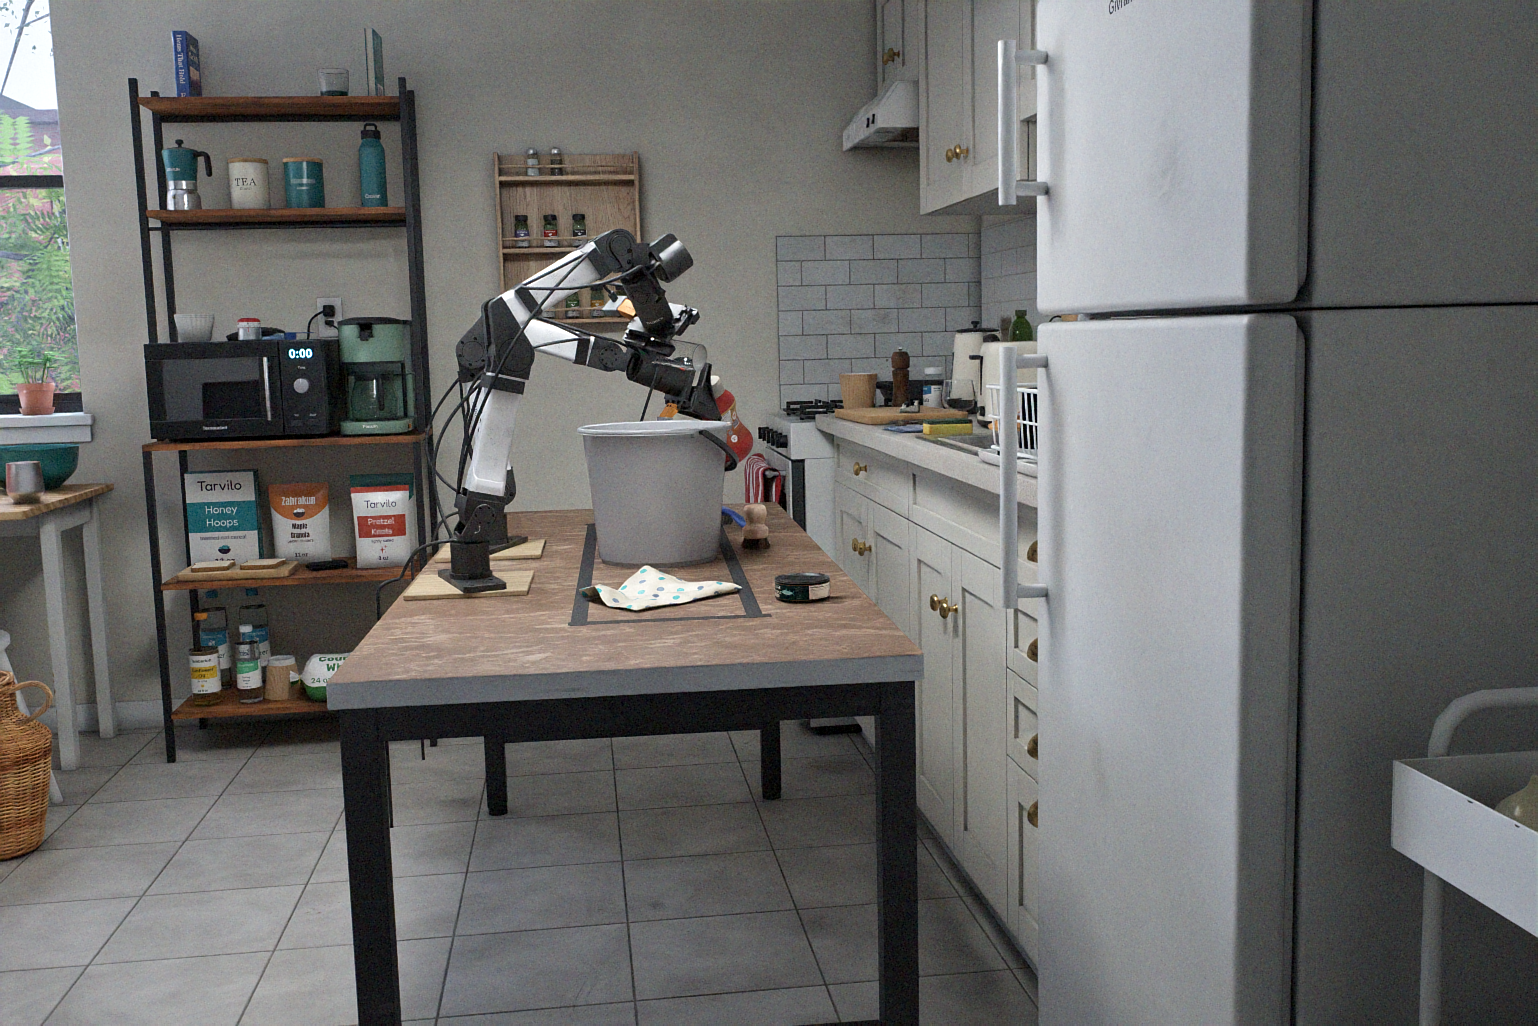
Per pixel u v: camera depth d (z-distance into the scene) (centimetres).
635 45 423.9
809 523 392.2
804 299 439.4
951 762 276.9
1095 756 170.5
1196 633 140.8
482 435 229.6
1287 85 125.2
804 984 248.0
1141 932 158.4
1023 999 240.4
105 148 407.8
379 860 174.3
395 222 415.4
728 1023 234.6
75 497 383.1
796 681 176.0
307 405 384.2
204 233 414.2
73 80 404.5
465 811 344.2
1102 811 168.9
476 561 230.5
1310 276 128.6
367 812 173.4
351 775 172.7
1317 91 126.1
